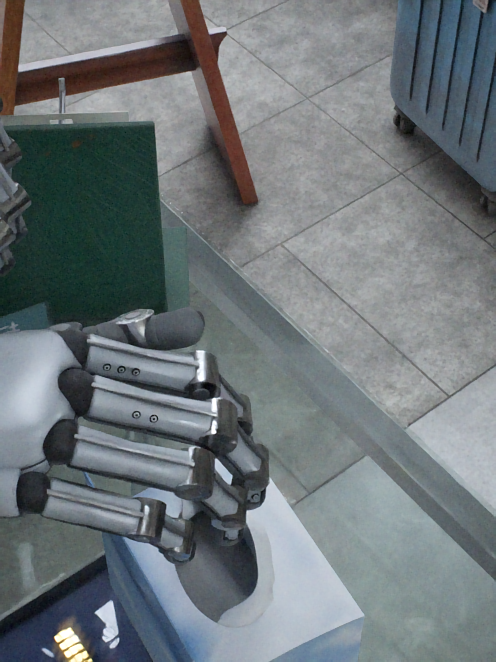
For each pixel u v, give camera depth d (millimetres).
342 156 2419
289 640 628
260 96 2530
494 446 1986
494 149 2182
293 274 2219
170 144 2434
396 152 2428
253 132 2460
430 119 2317
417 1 2189
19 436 489
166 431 521
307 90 2544
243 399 569
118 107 2503
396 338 2127
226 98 2125
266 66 2593
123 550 634
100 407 507
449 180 2379
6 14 1868
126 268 818
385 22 2694
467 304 2178
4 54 1919
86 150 739
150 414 515
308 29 2674
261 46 2635
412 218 2312
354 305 2173
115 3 2725
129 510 498
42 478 489
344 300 2182
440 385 2064
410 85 2320
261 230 2287
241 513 542
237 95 2531
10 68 1941
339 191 2356
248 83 2556
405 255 2252
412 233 2288
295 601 643
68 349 514
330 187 2363
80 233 791
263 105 2512
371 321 2150
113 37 2648
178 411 521
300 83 2558
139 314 552
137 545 664
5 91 1969
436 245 2269
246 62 2599
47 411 494
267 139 2448
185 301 865
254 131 2462
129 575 662
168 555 532
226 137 2190
